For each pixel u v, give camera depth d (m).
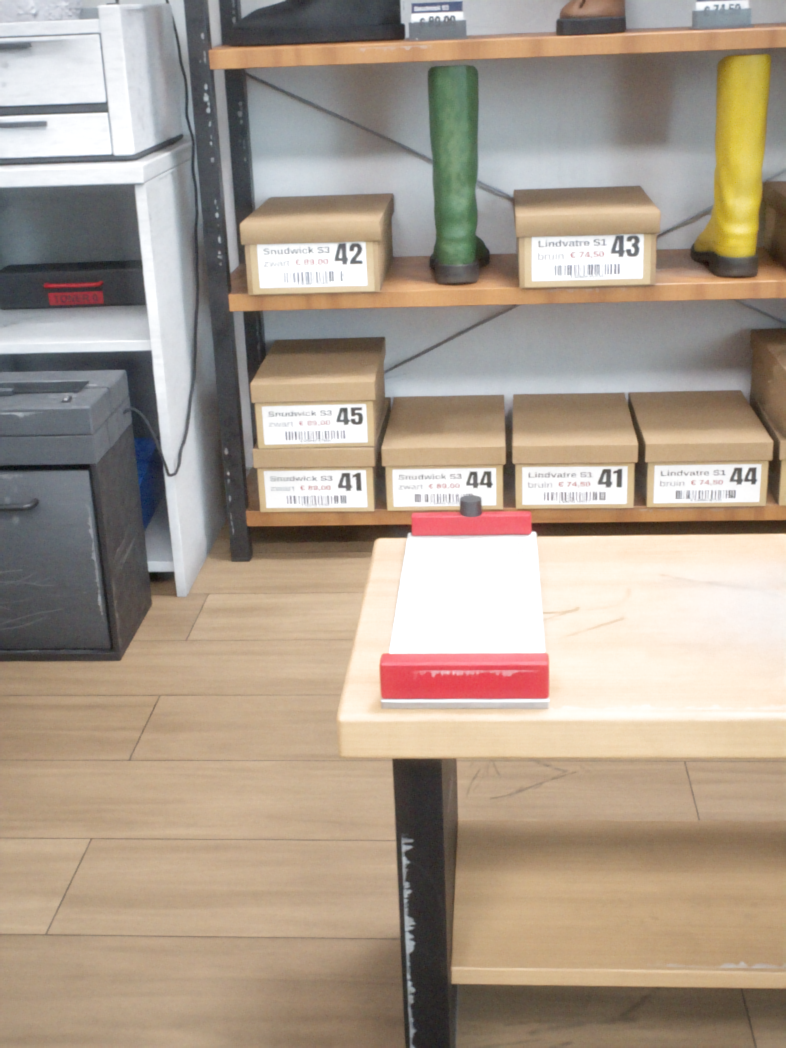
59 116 2.186
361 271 2.349
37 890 1.628
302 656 2.185
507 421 2.807
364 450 2.457
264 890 1.611
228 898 1.599
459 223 2.350
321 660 2.169
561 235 2.299
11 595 2.174
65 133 2.195
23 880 1.648
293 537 2.675
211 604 2.389
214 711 2.025
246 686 2.096
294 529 2.715
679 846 1.388
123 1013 1.422
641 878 1.341
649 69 2.547
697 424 2.512
